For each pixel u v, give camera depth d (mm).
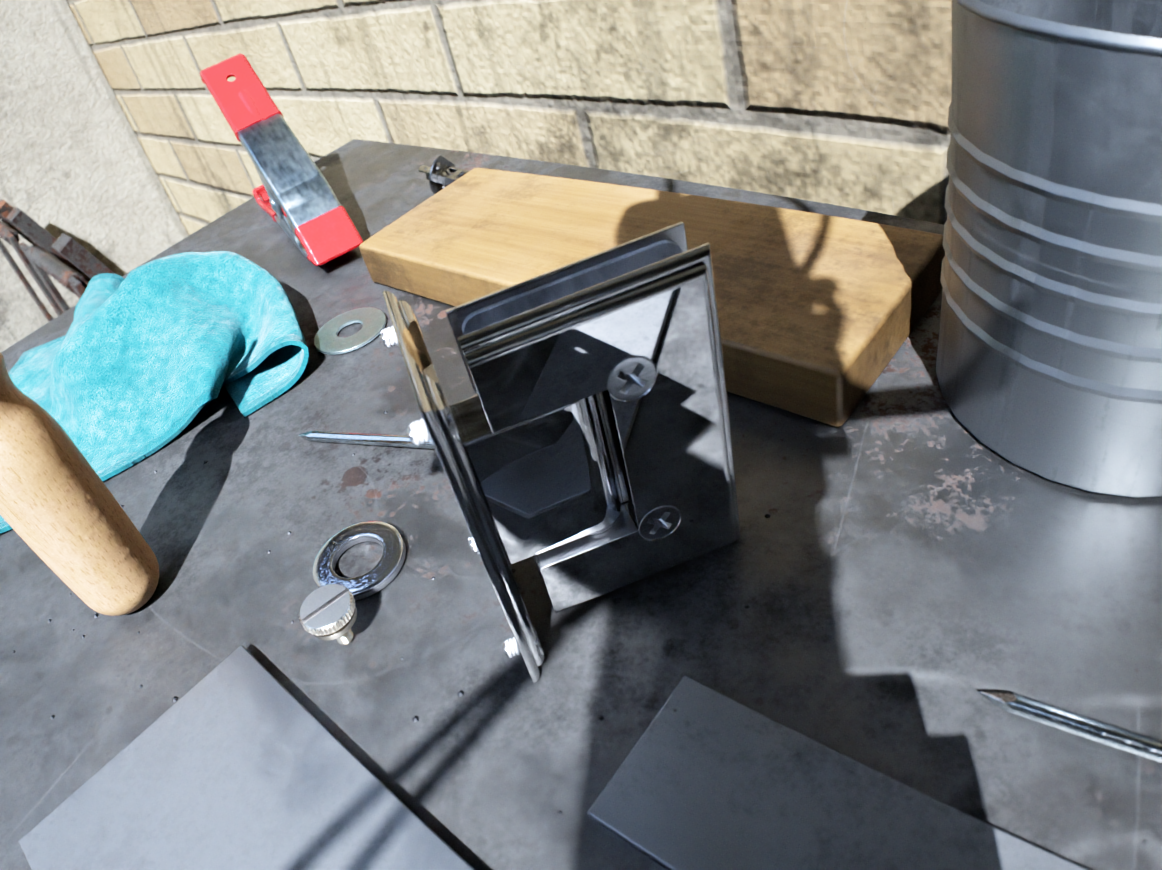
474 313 167
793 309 244
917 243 251
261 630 238
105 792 202
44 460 219
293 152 430
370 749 196
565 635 205
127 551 247
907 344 247
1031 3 188
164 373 351
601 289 157
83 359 356
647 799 162
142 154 1156
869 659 173
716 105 390
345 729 202
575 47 436
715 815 155
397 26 542
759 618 191
